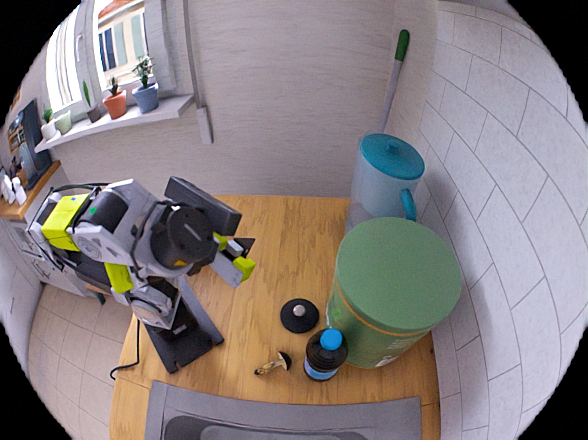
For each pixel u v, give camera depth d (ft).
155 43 2.044
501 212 0.864
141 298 1.065
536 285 0.601
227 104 2.815
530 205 0.668
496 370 0.714
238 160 3.408
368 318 0.876
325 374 1.088
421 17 1.352
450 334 1.191
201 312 1.520
